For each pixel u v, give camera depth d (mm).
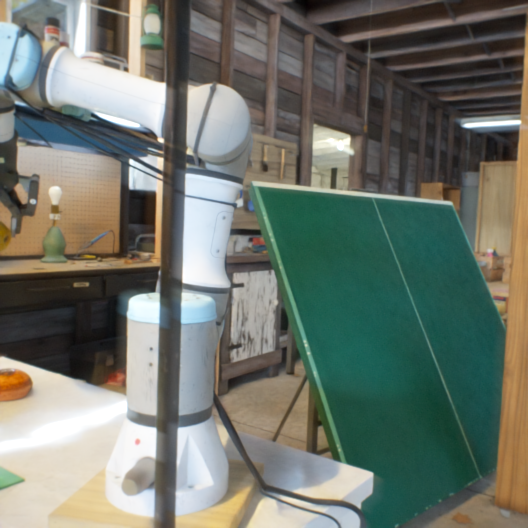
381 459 2057
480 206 8705
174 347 451
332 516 581
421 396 2358
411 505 2057
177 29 433
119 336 3428
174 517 464
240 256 3602
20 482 639
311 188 2475
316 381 2014
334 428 1975
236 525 556
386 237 2693
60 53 579
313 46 5388
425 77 7269
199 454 569
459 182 9488
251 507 604
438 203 3177
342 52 5898
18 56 557
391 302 2500
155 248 3413
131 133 694
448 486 2230
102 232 3262
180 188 444
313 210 2418
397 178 7489
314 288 2214
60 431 796
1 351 3153
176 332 451
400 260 2687
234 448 760
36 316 3314
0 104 709
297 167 5488
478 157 10460
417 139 7953
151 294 612
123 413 879
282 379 4044
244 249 3520
